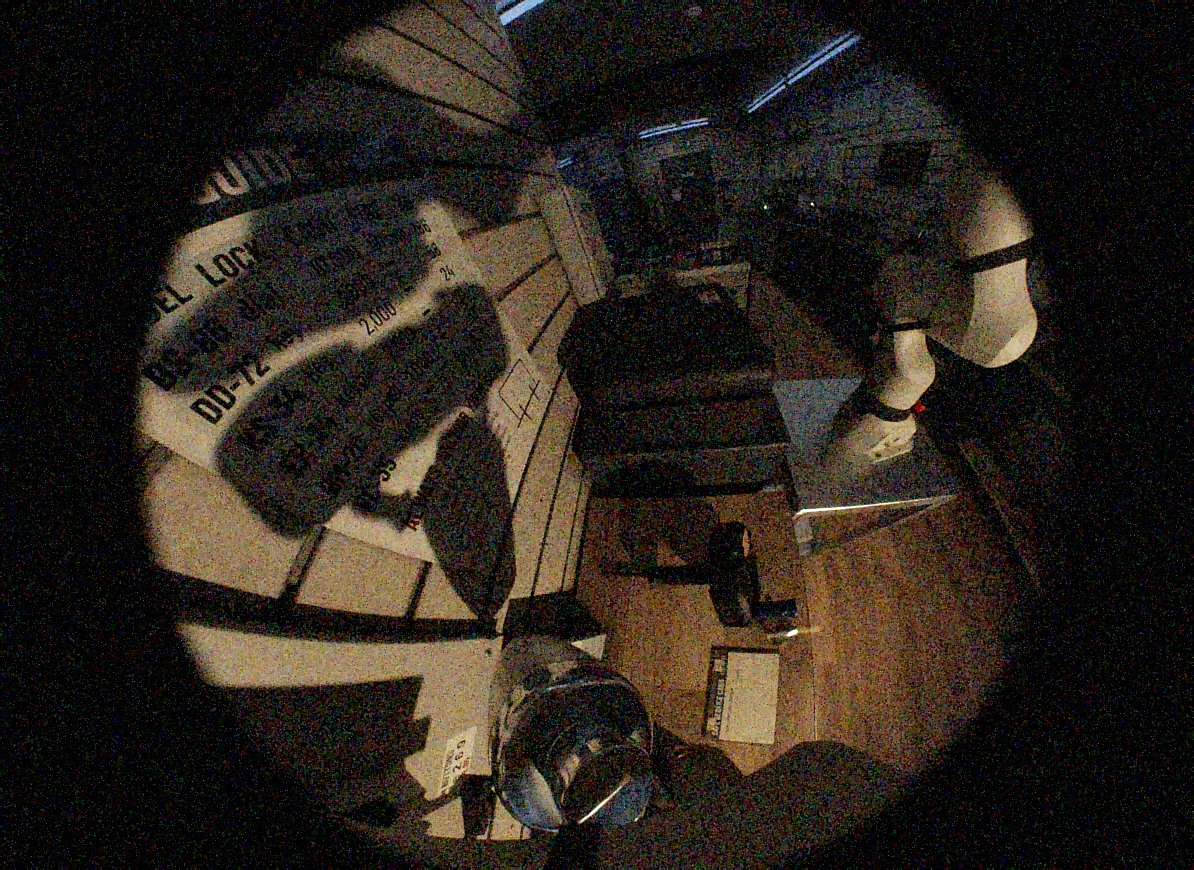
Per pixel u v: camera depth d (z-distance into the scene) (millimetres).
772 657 246
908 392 240
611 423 376
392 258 138
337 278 99
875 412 308
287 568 68
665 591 375
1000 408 388
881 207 954
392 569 137
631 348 352
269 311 63
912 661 392
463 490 219
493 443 270
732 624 236
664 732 222
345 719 55
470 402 238
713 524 424
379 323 137
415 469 169
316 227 75
